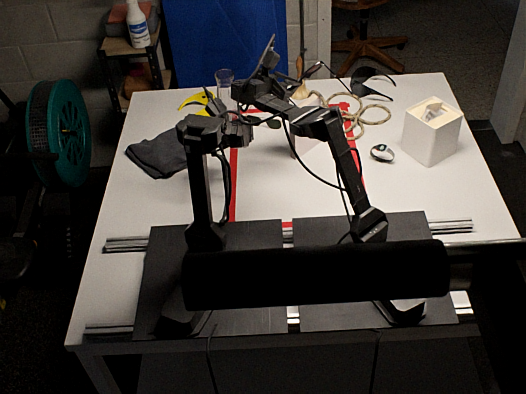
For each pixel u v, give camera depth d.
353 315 1.349
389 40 3.895
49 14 2.588
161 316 1.368
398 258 0.300
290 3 2.586
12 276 2.072
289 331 1.369
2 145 3.006
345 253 0.304
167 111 2.086
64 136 2.548
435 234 1.569
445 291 0.302
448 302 1.359
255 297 0.302
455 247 0.306
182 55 2.672
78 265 2.709
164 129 2.004
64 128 2.570
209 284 0.300
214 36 2.607
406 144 1.811
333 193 1.713
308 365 1.999
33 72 2.796
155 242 1.559
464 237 1.554
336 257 0.303
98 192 3.025
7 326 2.470
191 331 1.328
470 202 1.651
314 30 2.683
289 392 1.929
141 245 1.575
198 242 1.362
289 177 1.778
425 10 4.442
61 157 2.478
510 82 3.009
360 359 2.004
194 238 1.372
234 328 1.342
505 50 3.931
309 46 2.743
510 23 4.215
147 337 1.337
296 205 1.685
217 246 1.349
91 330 1.367
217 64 2.712
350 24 4.336
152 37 2.467
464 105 3.477
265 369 1.998
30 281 2.604
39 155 2.379
